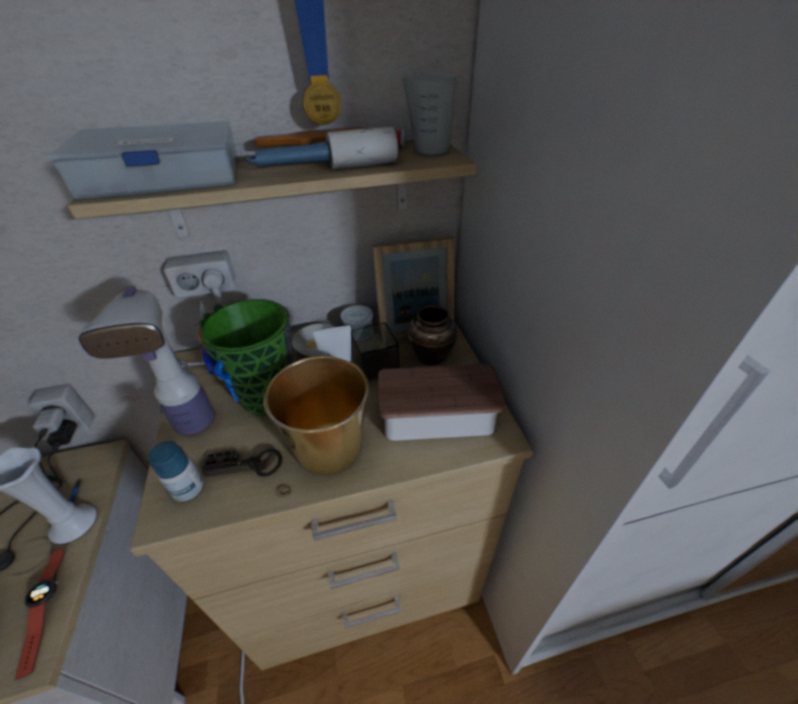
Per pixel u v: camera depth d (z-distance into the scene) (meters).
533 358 0.682
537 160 0.569
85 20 0.563
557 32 0.487
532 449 0.694
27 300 0.769
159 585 1.057
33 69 0.580
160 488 0.649
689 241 0.369
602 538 0.583
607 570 0.827
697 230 0.360
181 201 0.573
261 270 0.850
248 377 0.674
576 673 1.119
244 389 0.697
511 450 0.693
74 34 0.568
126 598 0.907
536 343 0.663
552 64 0.504
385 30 0.649
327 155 0.613
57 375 0.882
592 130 0.459
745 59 0.305
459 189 0.849
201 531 0.596
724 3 0.313
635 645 1.166
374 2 0.625
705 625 1.202
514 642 1.042
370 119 0.723
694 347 0.383
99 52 0.584
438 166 0.642
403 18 0.646
